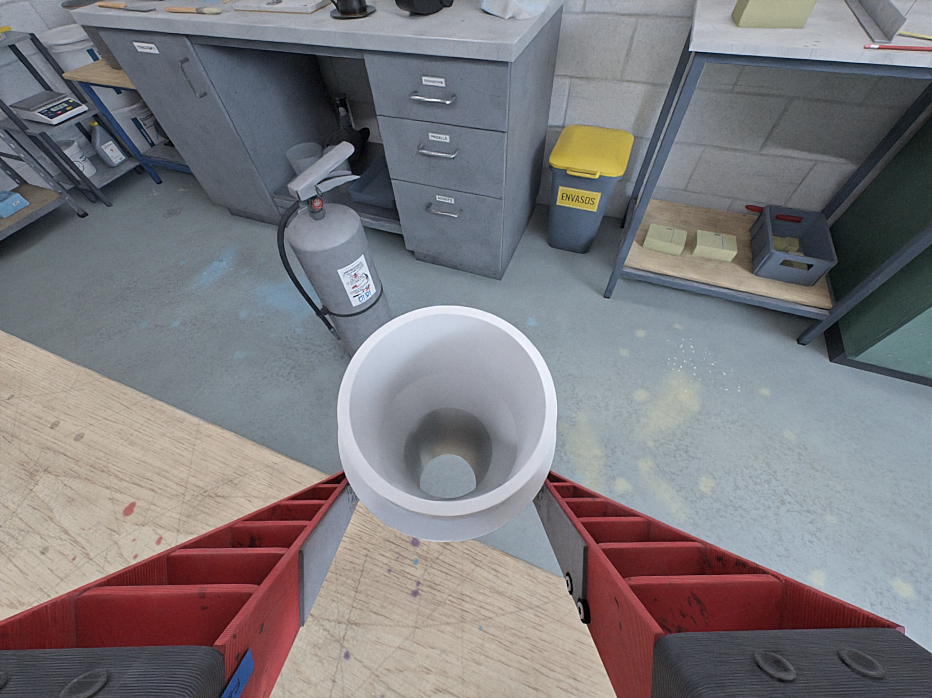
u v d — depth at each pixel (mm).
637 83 1451
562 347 1447
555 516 103
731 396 1292
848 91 1250
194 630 65
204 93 1412
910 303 1079
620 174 1384
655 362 1387
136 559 304
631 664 62
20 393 407
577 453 1198
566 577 92
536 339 1476
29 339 1599
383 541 304
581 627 265
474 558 294
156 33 1299
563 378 1365
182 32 1218
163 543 310
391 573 290
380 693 249
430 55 1023
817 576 976
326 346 1503
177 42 1295
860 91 1240
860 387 1290
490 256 1520
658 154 1085
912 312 1065
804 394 1284
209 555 76
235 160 1652
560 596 276
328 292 1074
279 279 1753
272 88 1626
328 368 1439
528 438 116
